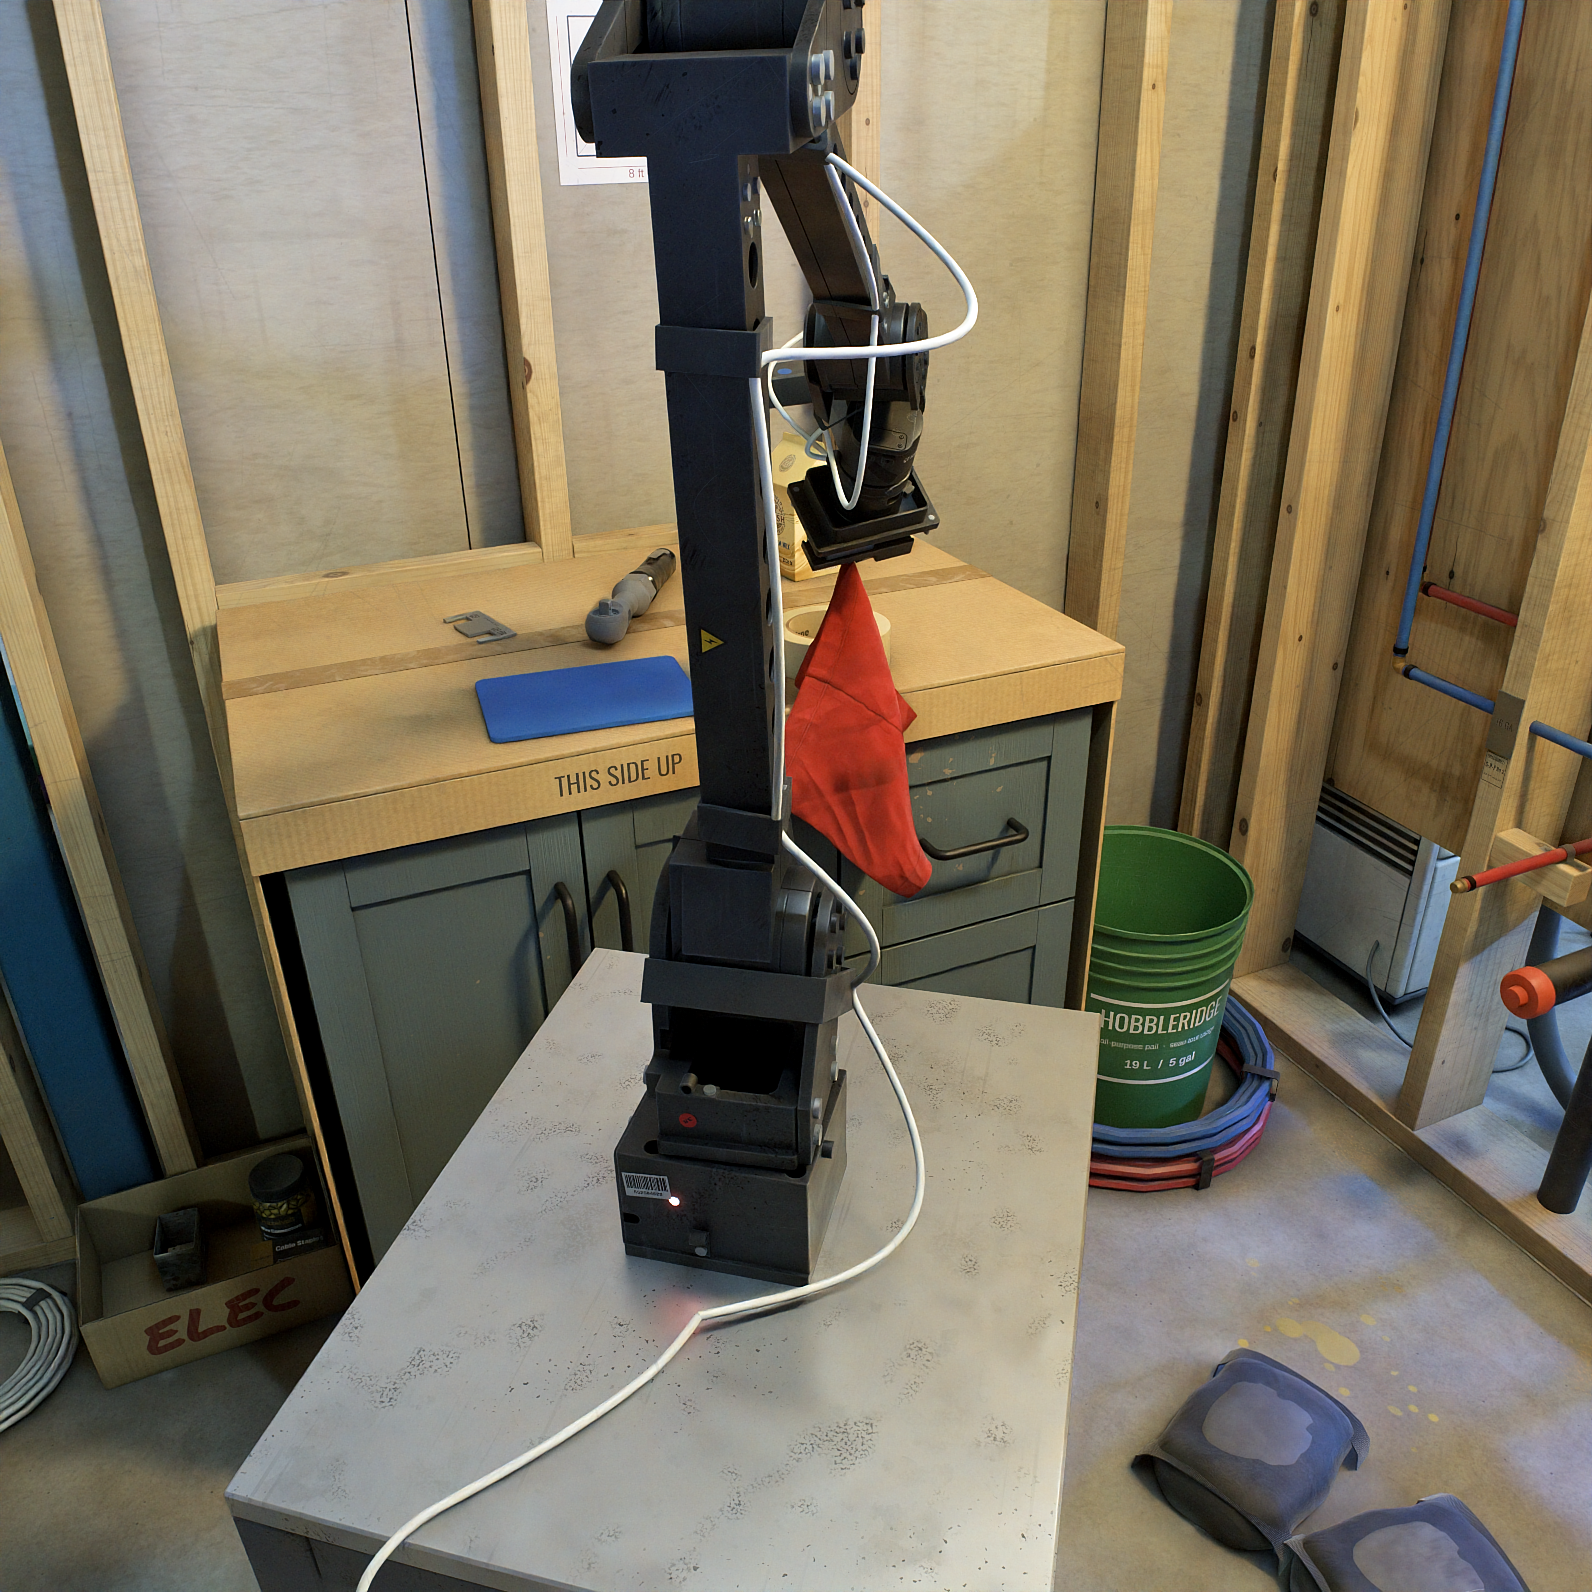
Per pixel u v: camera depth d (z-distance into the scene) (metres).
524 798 1.064
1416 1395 1.470
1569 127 1.442
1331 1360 1.519
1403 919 2.000
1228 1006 2.002
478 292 1.481
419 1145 1.184
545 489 1.518
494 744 1.076
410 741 1.085
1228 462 1.887
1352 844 2.074
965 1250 0.651
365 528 1.541
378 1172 1.174
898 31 1.543
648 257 1.541
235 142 1.323
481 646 1.281
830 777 1.160
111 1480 1.399
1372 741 1.921
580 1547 0.513
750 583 0.521
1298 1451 1.342
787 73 0.419
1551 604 1.451
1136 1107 1.822
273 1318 1.570
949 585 1.425
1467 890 1.456
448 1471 0.544
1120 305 1.732
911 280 1.684
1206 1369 1.514
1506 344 1.581
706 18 0.473
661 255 0.458
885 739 1.141
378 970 1.094
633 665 1.214
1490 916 1.658
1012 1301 0.622
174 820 1.593
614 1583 0.500
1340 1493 1.364
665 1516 0.525
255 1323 1.561
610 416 1.603
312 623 1.356
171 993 1.685
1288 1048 2.018
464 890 1.095
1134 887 1.969
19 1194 1.797
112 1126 1.647
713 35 0.475
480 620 1.340
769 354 0.469
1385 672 1.872
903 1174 0.700
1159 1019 1.745
